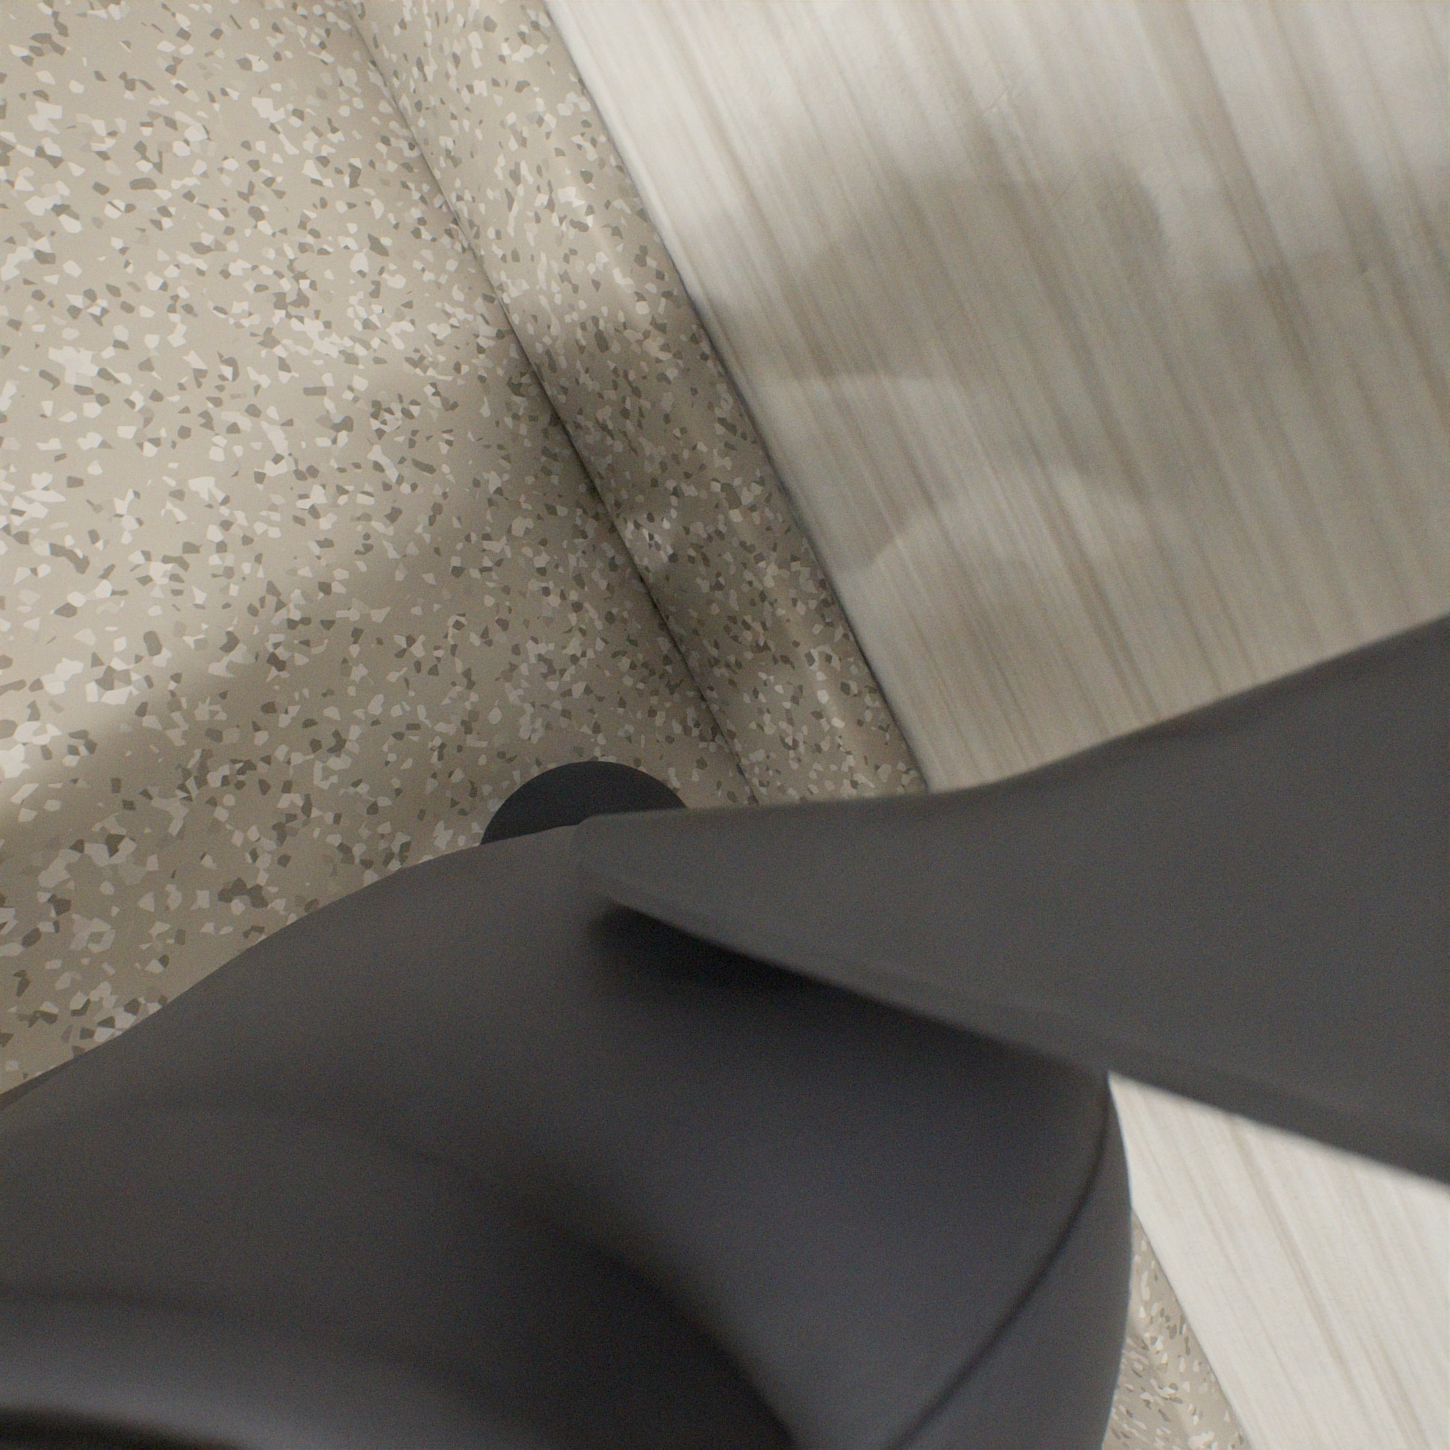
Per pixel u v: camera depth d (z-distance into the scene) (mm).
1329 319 142
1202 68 139
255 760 188
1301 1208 218
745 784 252
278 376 202
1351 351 142
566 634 230
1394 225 132
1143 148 148
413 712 207
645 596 244
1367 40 126
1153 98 144
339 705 199
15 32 184
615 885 50
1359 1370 228
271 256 205
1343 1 126
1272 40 132
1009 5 151
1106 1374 50
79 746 173
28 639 171
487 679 217
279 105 210
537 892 60
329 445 205
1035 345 171
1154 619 179
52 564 175
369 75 223
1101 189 154
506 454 228
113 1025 169
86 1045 167
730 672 235
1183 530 169
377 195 220
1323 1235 217
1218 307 150
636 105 204
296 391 203
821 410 207
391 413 214
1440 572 147
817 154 182
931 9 158
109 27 193
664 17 190
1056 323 167
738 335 213
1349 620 158
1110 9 143
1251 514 160
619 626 238
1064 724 202
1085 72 148
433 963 51
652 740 238
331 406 207
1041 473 181
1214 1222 237
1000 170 162
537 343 228
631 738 235
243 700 189
